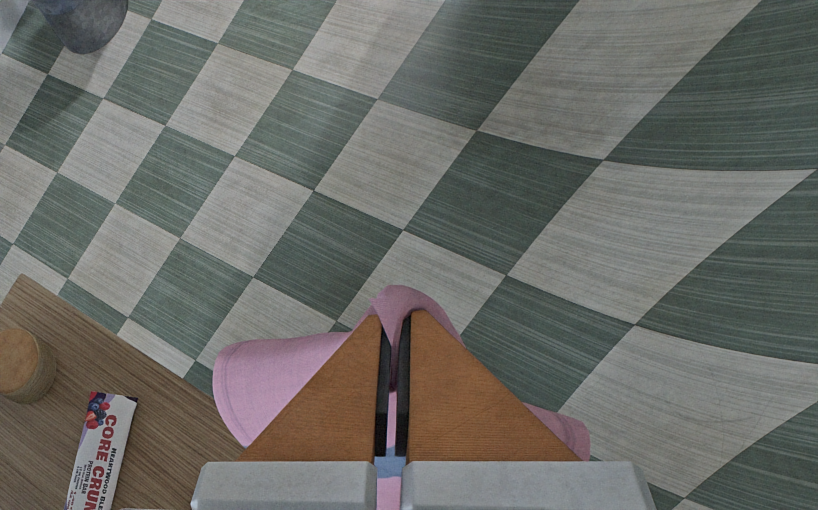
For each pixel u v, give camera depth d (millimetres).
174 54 1541
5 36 1764
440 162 1250
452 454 92
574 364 1115
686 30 1138
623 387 1083
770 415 1019
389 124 1301
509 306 1169
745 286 1051
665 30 1147
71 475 490
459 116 1247
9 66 1766
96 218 1581
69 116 1655
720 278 1062
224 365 211
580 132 1162
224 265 1419
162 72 1550
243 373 197
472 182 1221
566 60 1190
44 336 517
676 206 1096
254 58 1449
